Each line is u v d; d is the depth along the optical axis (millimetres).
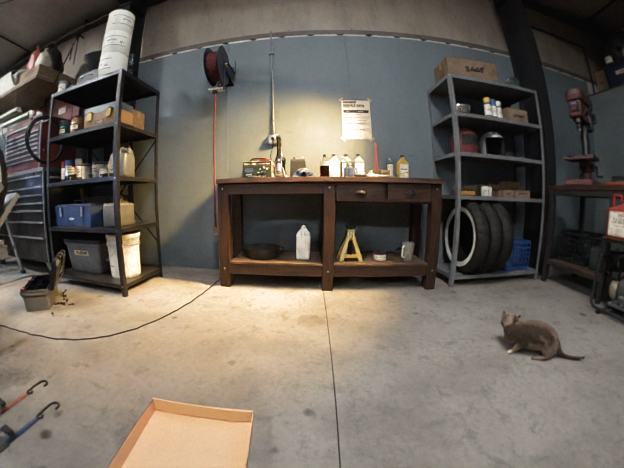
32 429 515
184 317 1553
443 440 524
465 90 1875
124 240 1956
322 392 869
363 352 1118
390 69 2141
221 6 2476
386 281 2124
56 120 2190
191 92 2539
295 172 1985
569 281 1393
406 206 2260
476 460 407
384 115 2211
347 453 567
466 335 1092
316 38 2241
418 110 2136
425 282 1841
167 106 2604
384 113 2209
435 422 608
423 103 2116
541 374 619
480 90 1792
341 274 1964
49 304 1450
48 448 469
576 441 266
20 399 620
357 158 2193
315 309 1664
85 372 898
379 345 1161
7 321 1168
